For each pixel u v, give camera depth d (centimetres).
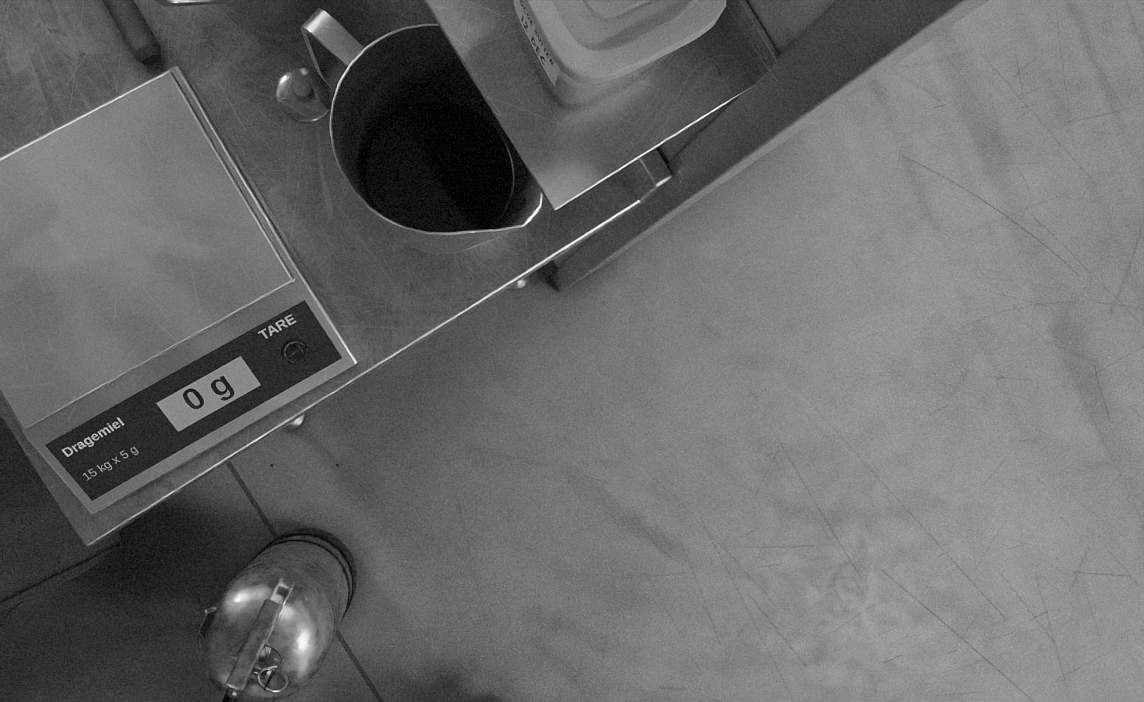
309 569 133.3
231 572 158.5
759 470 171.6
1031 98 181.9
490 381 165.6
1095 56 184.2
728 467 170.8
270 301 72.7
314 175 79.6
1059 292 181.0
